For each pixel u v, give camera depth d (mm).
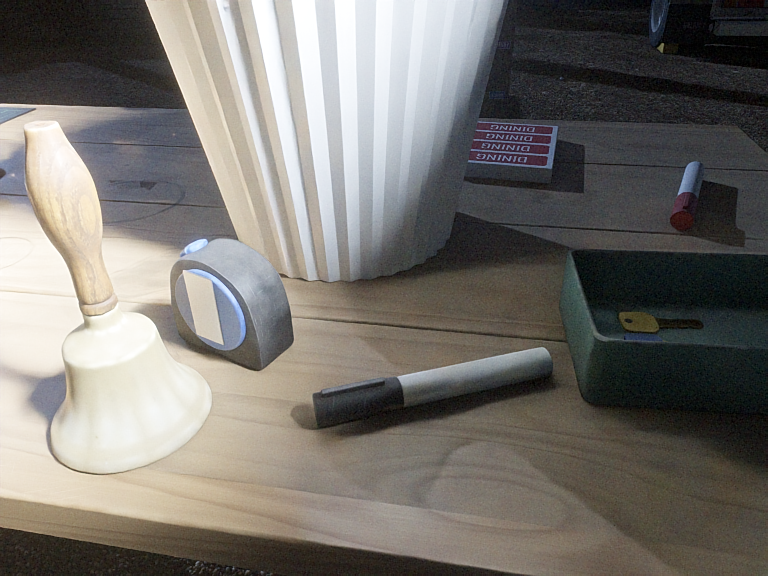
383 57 330
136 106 3885
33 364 359
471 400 323
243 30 323
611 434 300
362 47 324
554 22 6703
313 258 423
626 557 242
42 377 348
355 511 264
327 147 363
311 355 361
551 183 589
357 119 353
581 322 325
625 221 511
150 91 4246
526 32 6136
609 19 6813
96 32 6547
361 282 433
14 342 379
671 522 255
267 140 367
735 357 289
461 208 542
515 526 255
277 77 334
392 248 423
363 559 249
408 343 369
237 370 350
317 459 290
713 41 4787
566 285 370
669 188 571
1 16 6223
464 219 521
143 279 444
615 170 615
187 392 312
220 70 347
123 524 269
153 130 776
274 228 414
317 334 379
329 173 375
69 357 277
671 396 306
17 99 4128
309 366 352
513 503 266
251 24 317
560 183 588
